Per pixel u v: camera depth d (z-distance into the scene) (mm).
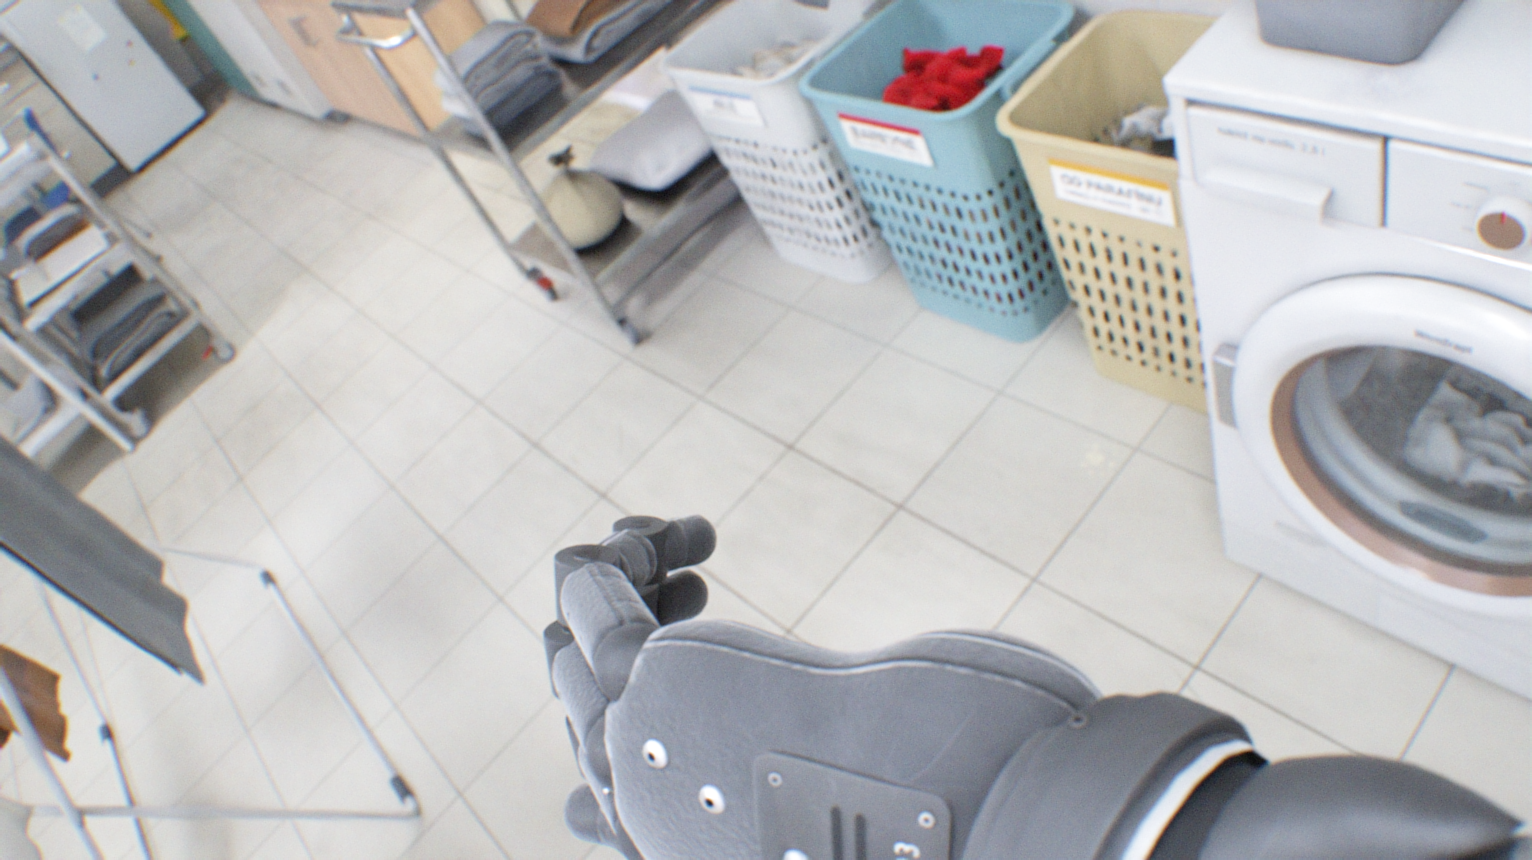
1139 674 1454
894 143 1717
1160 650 1466
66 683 2449
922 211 1838
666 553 281
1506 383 842
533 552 2104
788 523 1900
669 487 2080
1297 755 1290
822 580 1784
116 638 2492
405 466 2483
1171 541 1577
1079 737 163
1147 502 1640
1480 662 1219
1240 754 166
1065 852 146
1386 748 1249
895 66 1937
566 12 2206
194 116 5561
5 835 816
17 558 1219
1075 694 175
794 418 2077
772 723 190
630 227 2420
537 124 2136
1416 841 125
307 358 3073
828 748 184
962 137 1601
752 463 2037
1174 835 146
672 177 2413
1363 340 933
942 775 174
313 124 4670
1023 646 184
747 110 1983
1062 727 166
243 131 5127
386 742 1906
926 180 1747
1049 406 1850
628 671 210
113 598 1368
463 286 2973
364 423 2689
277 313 3388
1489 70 780
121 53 5183
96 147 5306
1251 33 932
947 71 1790
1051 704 173
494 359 2644
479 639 1997
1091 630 1530
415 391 2693
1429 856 124
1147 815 147
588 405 2361
